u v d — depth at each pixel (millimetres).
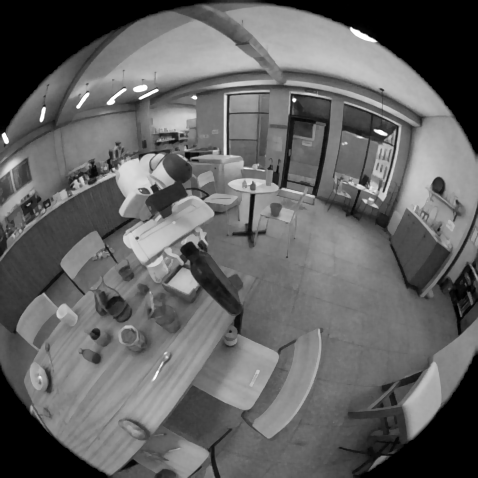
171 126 4592
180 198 263
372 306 1307
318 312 1332
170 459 197
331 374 866
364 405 547
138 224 304
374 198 2816
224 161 2178
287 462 299
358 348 990
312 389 800
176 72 1545
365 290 1484
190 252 309
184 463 192
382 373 721
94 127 2211
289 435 519
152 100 2912
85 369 313
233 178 2535
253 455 400
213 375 610
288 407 292
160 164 364
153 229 305
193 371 409
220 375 612
